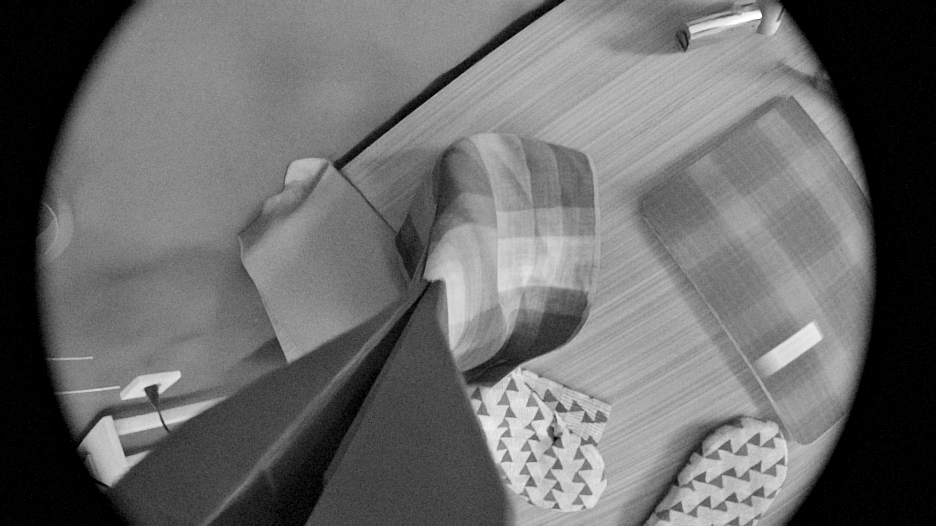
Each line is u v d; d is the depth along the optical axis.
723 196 0.239
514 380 0.245
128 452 0.898
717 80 0.251
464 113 0.314
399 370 0.060
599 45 0.282
